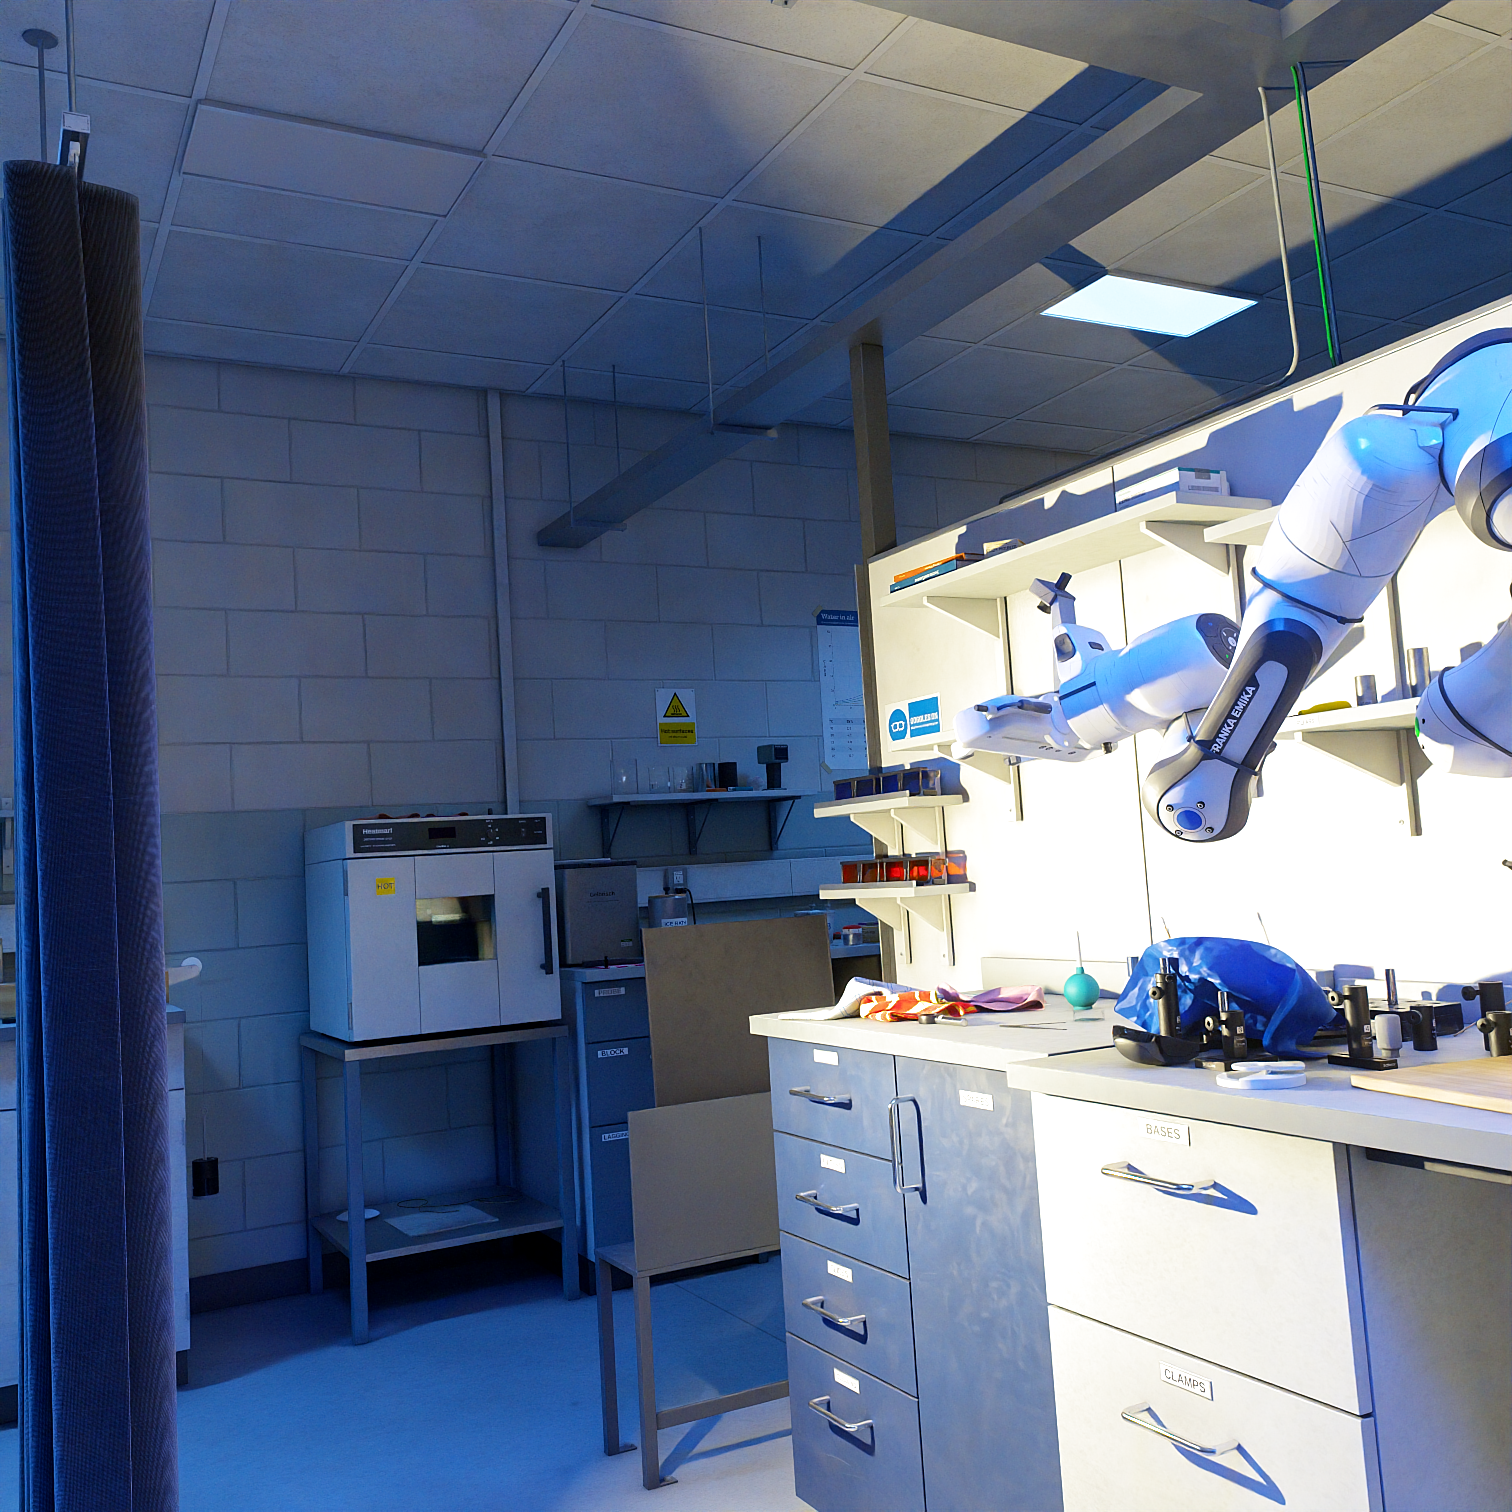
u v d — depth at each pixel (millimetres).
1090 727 1457
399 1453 3015
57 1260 1840
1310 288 4411
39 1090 1904
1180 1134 1537
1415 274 4356
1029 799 2646
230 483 4428
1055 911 2586
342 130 3140
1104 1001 2388
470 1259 4521
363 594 4582
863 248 3920
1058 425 5634
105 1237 1849
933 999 2301
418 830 3954
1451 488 1166
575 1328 3777
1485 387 1151
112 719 1974
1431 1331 1398
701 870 4979
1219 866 2243
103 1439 1822
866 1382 2247
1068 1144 1698
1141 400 5398
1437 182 3752
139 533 2023
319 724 4477
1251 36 2071
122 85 2942
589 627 4931
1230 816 1354
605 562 4984
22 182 1959
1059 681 1516
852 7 2826
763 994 3023
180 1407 3381
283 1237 4278
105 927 1892
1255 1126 1407
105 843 1904
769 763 5052
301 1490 2862
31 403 1937
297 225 3592
